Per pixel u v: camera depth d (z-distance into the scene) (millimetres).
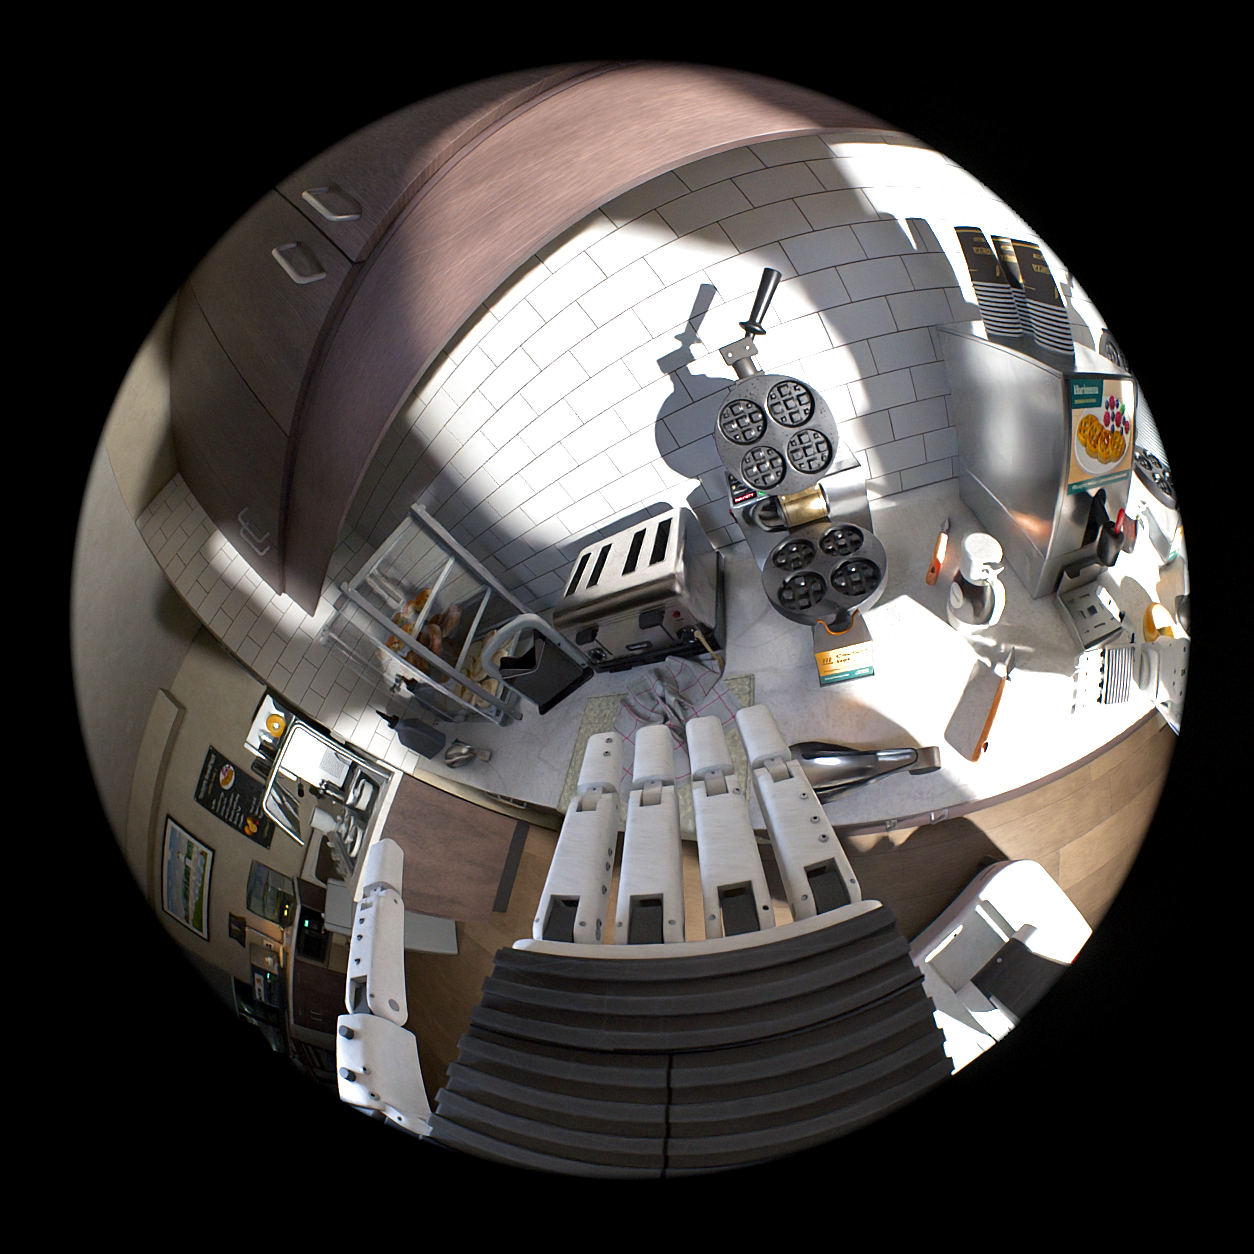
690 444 649
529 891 1356
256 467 323
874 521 590
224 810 1034
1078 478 111
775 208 221
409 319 196
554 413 641
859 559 404
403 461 780
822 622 365
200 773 935
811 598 425
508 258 157
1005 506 290
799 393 380
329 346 199
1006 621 303
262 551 550
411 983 1076
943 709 324
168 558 325
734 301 397
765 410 407
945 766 281
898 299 275
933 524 486
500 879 1382
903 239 164
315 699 815
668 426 626
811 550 474
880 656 436
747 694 544
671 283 392
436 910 1032
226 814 1037
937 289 211
